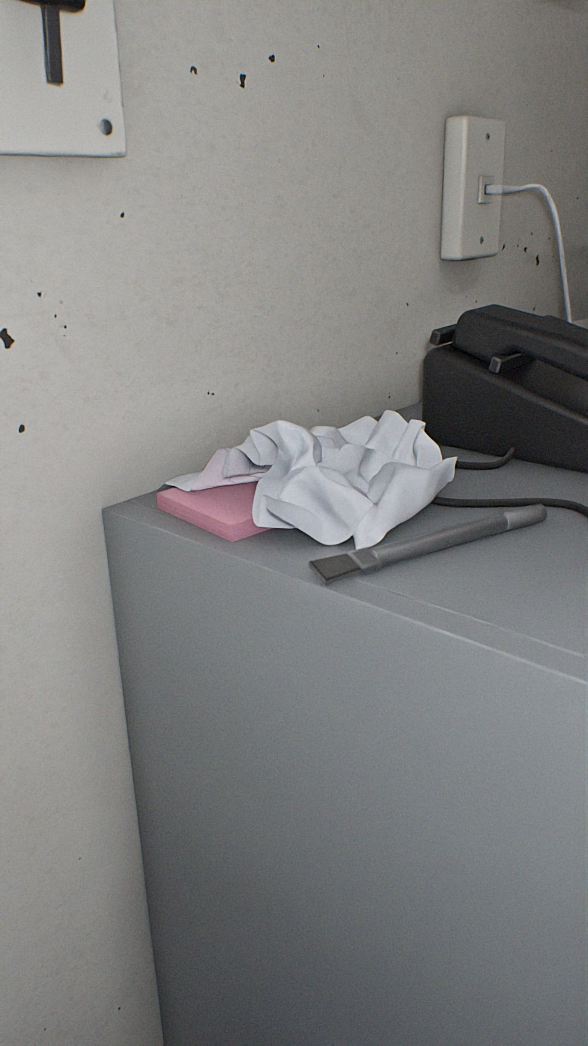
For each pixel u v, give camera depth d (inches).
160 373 20.72
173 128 19.34
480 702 14.06
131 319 19.69
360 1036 19.39
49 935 22.28
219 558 17.67
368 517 17.49
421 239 27.79
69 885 22.41
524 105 30.76
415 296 28.29
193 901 22.91
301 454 18.37
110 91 17.21
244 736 18.98
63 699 20.78
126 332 19.66
